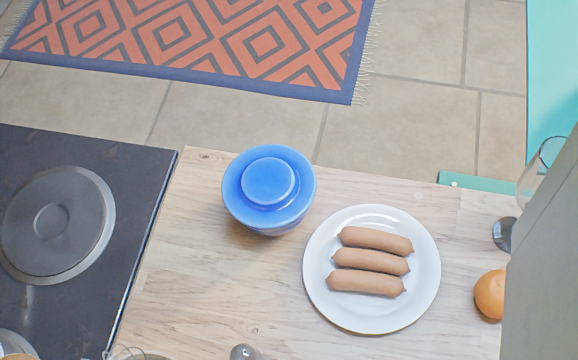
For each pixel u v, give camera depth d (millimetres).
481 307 696
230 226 811
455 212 797
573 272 170
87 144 909
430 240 761
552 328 180
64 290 782
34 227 829
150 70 2173
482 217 789
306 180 751
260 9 2297
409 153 1908
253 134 1991
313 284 745
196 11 2320
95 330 749
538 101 897
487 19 2198
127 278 786
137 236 819
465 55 2113
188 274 778
